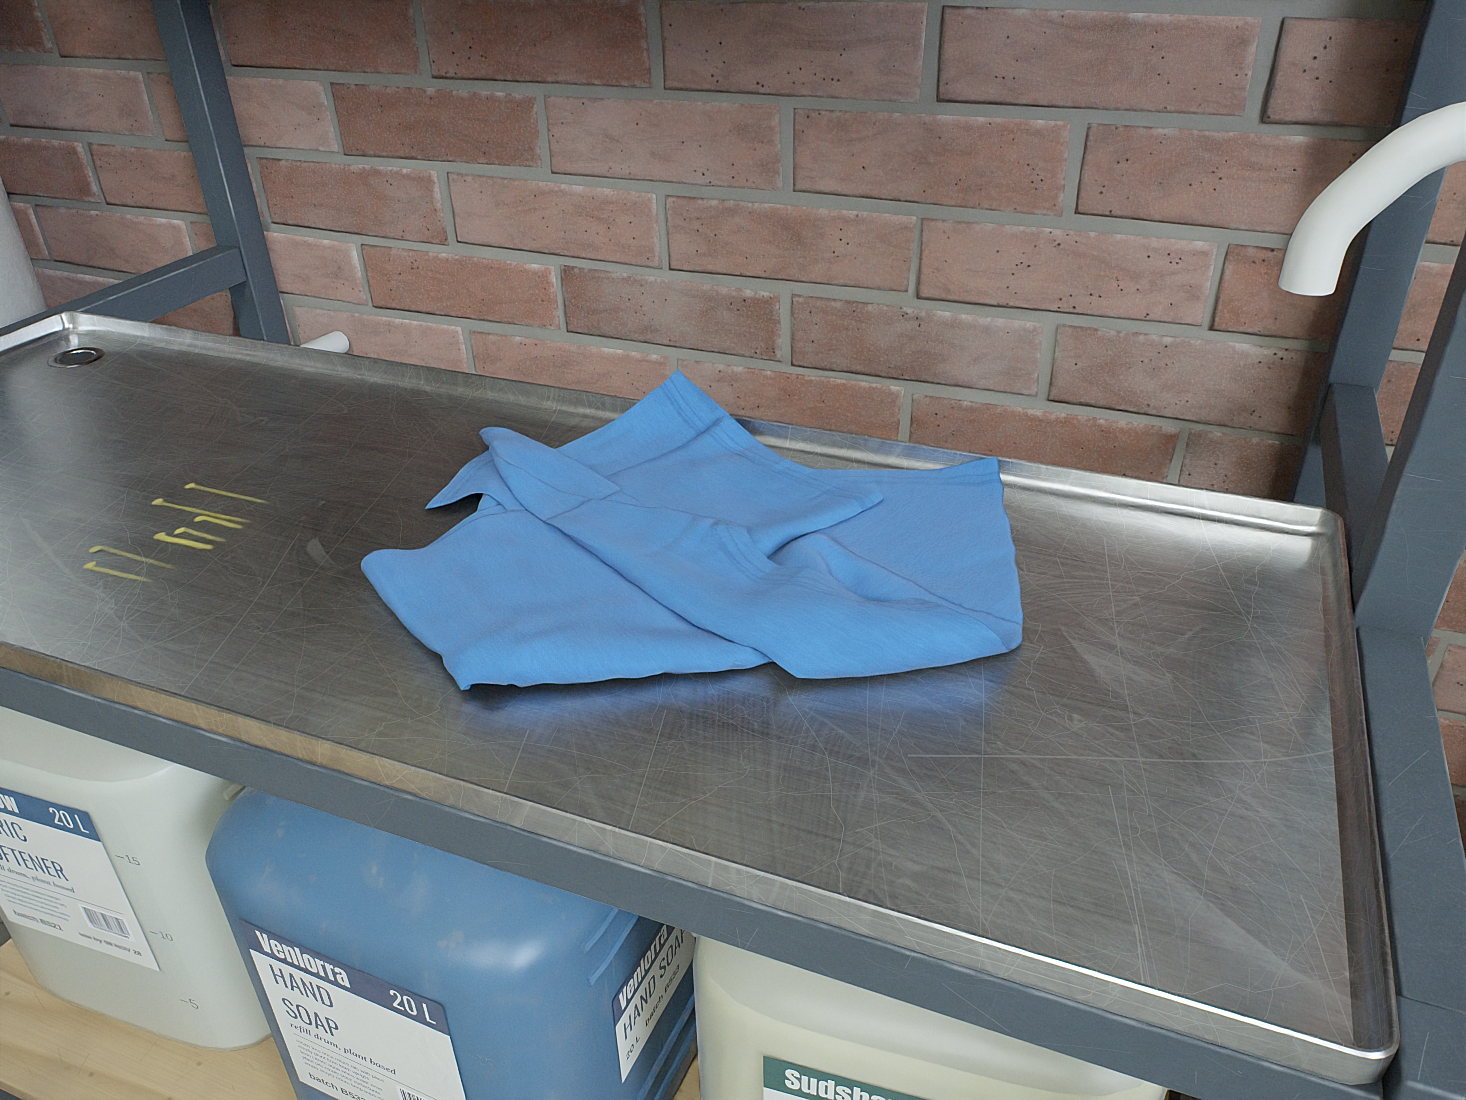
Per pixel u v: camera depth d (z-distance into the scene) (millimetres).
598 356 1057
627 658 516
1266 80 743
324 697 518
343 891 635
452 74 964
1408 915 390
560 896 630
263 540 640
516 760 480
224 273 1088
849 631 516
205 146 1052
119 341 913
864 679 522
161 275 1026
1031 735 487
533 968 609
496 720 502
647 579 564
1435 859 411
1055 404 912
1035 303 871
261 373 850
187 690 525
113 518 665
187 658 546
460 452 730
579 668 512
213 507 674
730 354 1002
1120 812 447
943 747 482
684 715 503
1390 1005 353
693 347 1011
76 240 1245
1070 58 778
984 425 941
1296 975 381
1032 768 470
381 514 663
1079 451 920
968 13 788
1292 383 829
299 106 1042
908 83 827
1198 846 431
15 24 1122
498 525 620
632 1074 749
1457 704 905
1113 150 797
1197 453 885
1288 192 768
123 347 901
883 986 412
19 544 641
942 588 581
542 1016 628
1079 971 367
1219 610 564
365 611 577
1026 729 490
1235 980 380
